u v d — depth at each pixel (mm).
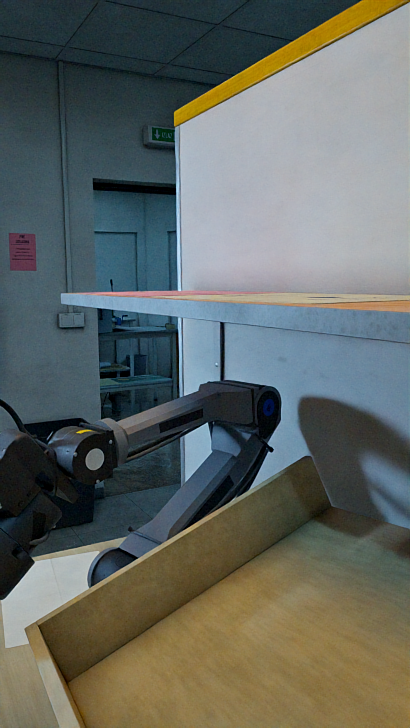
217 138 1010
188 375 1177
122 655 573
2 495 572
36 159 3405
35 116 3375
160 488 4000
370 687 409
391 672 414
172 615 606
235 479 803
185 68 3529
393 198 675
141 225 8367
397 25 651
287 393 885
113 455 653
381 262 698
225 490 791
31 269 3463
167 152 3768
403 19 643
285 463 903
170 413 722
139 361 8324
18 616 900
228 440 821
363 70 701
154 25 2939
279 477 669
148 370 8677
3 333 3433
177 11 2789
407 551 545
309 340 829
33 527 596
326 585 546
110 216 8145
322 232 788
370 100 694
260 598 570
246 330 973
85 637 575
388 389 704
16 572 578
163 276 8343
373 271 711
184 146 1119
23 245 3426
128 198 8233
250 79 904
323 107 767
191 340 1154
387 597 494
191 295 734
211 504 775
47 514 606
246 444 801
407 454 685
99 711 505
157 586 606
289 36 3092
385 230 689
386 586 509
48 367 3577
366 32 692
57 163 3462
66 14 2806
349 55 719
